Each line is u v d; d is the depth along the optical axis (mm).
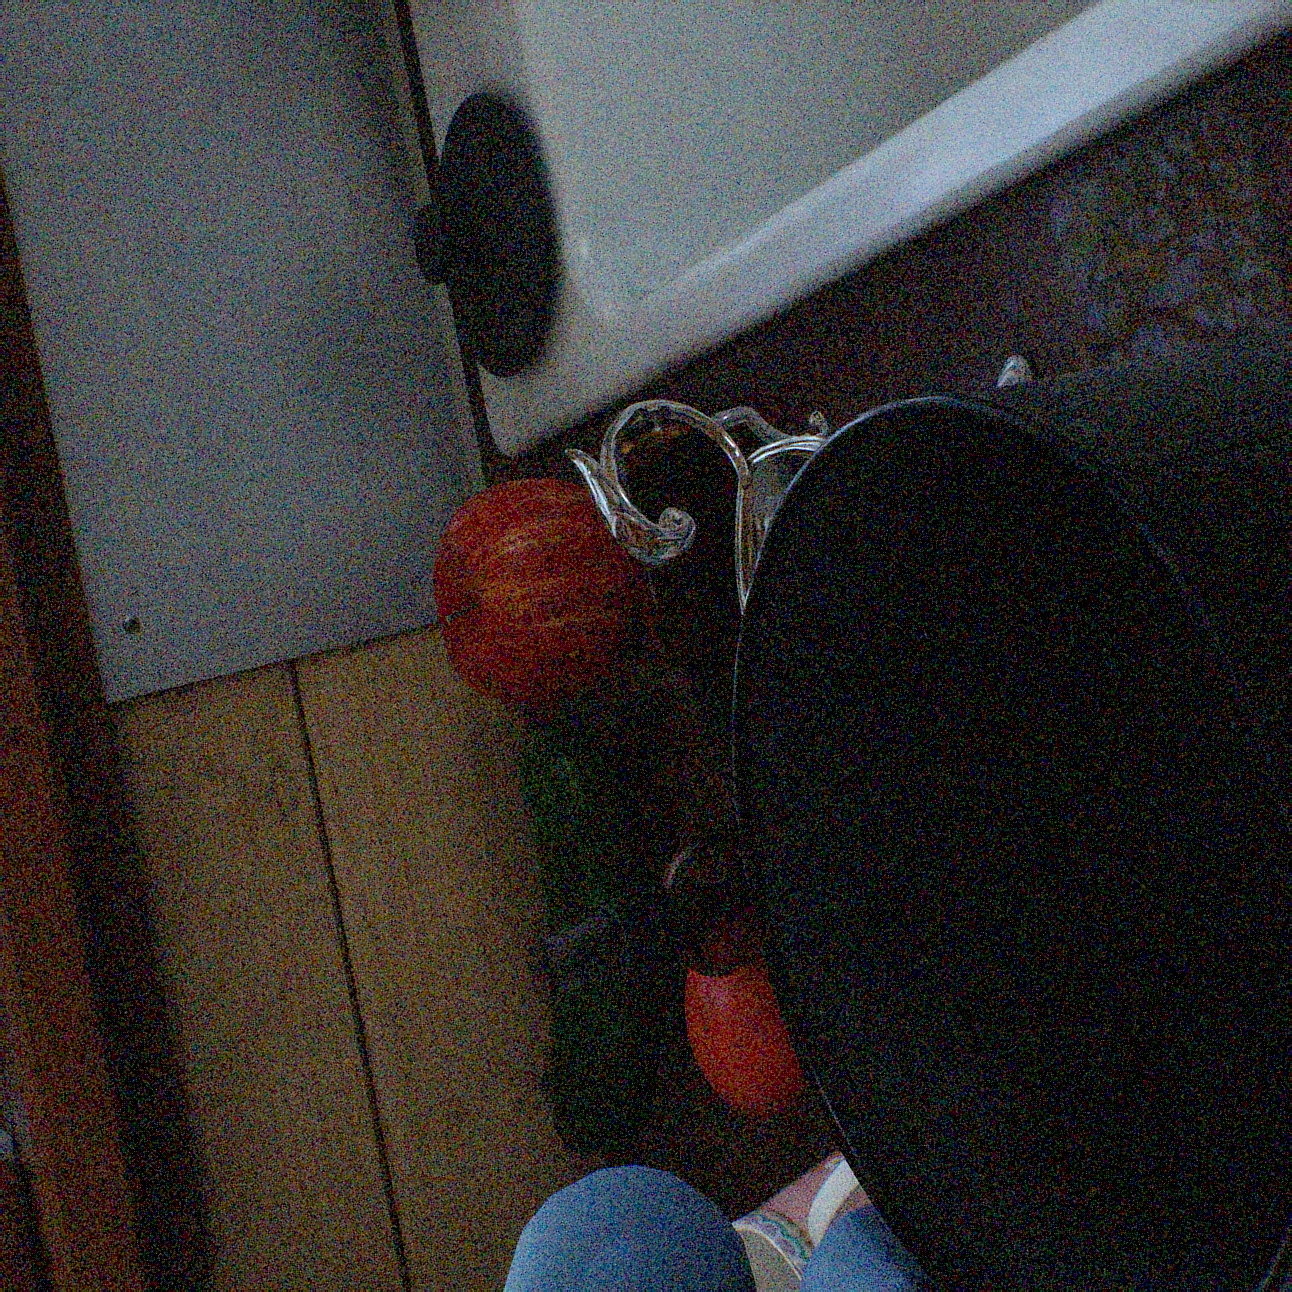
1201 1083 257
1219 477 181
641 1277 148
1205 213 404
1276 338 223
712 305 572
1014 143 440
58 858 625
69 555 672
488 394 731
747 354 576
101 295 699
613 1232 151
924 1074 248
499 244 675
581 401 661
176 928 693
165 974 689
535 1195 759
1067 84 422
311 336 743
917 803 264
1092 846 279
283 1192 704
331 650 737
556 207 655
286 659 723
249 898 709
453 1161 741
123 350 702
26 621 629
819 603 243
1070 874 275
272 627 721
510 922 766
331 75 759
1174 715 293
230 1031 700
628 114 666
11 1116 656
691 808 658
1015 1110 248
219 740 709
